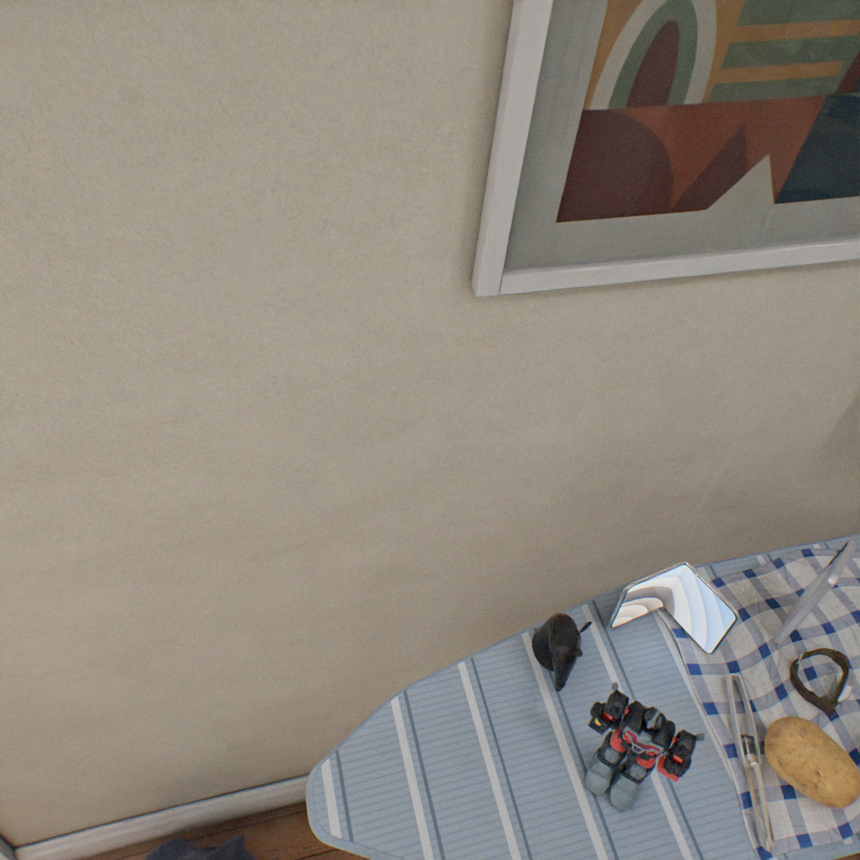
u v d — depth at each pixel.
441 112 0.610
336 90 0.578
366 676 1.363
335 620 1.186
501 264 0.709
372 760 0.930
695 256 0.764
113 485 0.842
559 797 0.923
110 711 1.229
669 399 0.962
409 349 0.794
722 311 0.863
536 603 1.306
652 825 0.913
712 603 0.980
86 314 0.673
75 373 0.718
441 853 0.877
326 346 0.764
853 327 0.940
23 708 1.155
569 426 0.956
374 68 0.573
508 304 0.779
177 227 0.631
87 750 1.311
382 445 0.899
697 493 1.153
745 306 0.866
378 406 0.847
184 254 0.651
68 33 0.513
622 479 1.076
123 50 0.527
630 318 0.836
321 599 1.129
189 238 0.641
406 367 0.812
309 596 1.114
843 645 1.075
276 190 0.627
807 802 0.945
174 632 1.100
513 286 0.733
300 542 1.007
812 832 0.924
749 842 0.912
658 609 1.083
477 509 1.048
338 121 0.596
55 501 0.840
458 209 0.680
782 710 1.011
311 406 0.822
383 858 0.874
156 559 0.961
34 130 0.553
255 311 0.712
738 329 0.893
